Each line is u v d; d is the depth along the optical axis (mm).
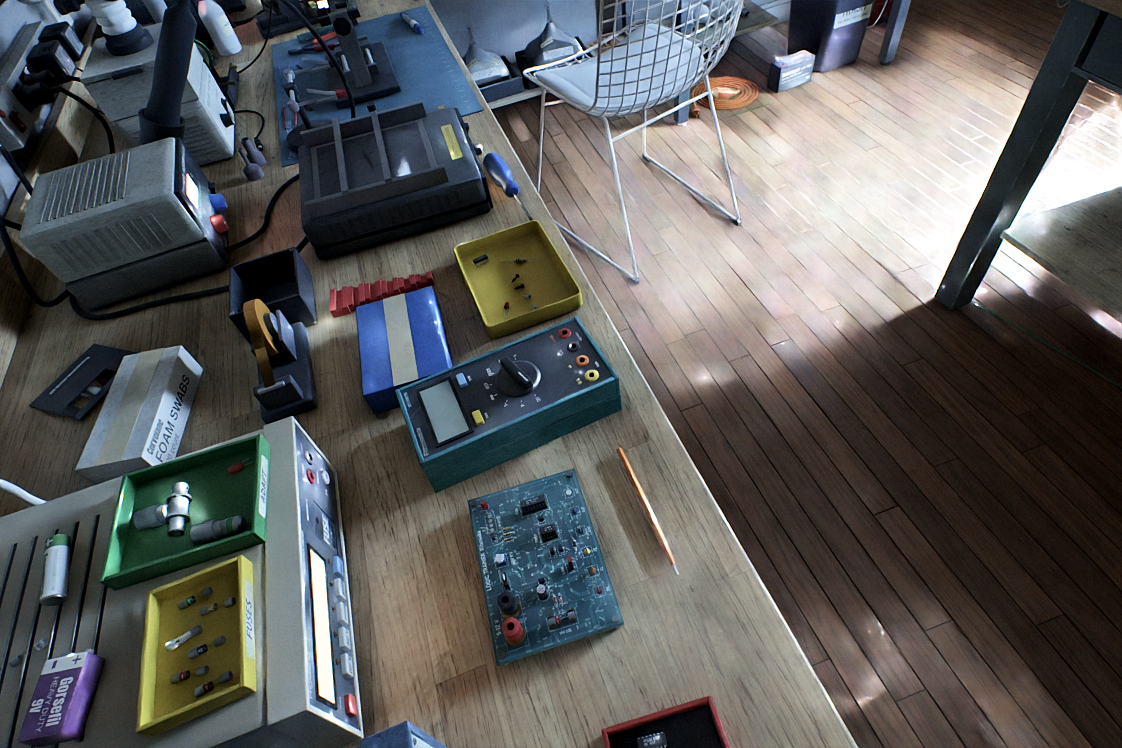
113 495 474
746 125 2282
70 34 1049
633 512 513
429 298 667
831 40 2346
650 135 2324
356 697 440
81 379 692
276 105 1083
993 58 2350
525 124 2492
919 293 1661
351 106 877
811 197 1973
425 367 603
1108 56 1075
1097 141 1967
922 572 1210
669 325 1701
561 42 2293
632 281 1821
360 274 759
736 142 2221
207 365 690
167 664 384
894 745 1043
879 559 1235
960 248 1511
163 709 367
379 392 593
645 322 1719
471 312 692
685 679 431
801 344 1601
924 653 1123
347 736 413
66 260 715
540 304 683
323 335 698
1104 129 2002
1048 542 1218
